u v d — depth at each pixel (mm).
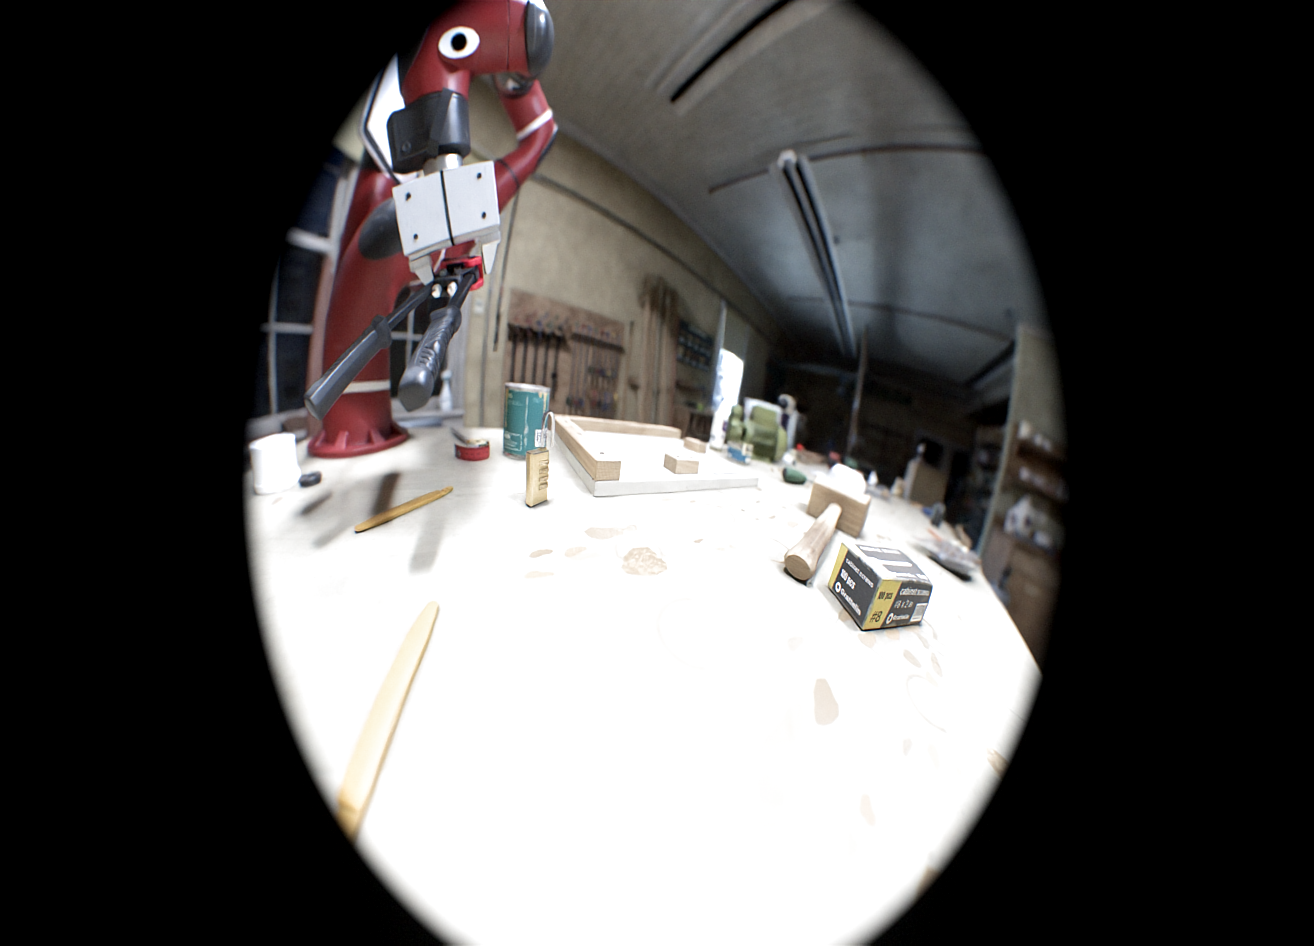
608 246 2479
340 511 145
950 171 797
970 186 744
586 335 2513
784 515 429
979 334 2021
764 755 96
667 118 1618
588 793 74
